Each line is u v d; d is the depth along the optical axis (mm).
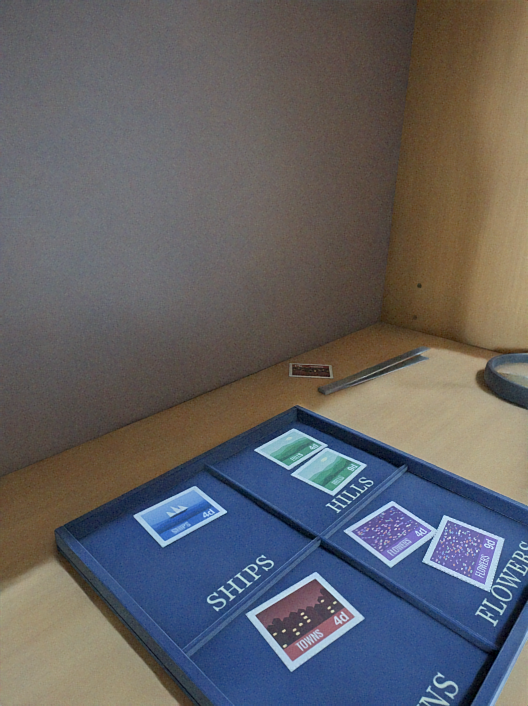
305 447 279
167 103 267
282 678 156
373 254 465
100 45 234
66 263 251
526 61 365
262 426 285
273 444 282
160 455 275
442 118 416
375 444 271
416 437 298
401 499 239
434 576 195
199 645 164
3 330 237
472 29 384
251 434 279
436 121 420
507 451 286
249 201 331
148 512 226
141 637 167
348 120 384
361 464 265
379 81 399
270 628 172
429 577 195
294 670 159
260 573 195
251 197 331
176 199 288
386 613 179
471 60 390
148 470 262
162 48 257
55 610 181
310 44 332
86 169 245
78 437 284
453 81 403
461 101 403
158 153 272
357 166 409
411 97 430
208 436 294
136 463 267
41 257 241
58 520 225
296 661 161
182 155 283
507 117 383
